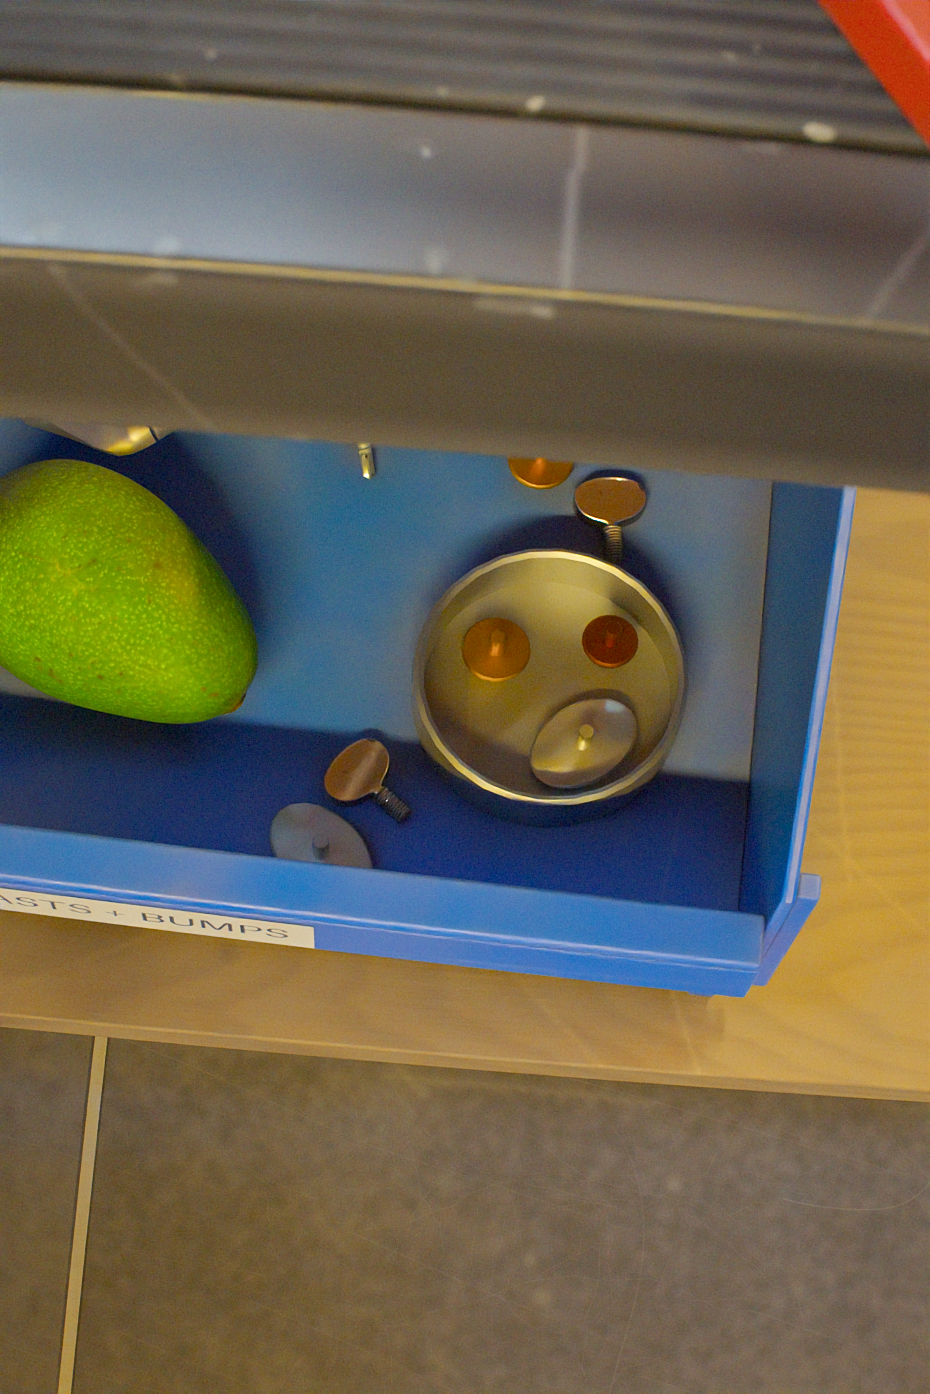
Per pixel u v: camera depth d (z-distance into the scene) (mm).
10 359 292
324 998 858
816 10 282
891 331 271
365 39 279
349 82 277
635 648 867
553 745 860
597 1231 1016
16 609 818
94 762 863
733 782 868
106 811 858
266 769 864
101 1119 1024
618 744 861
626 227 273
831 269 272
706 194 275
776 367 280
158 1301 1001
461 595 866
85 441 852
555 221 273
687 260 272
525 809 845
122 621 815
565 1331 1003
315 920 780
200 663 822
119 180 273
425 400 294
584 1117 1031
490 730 868
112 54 278
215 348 286
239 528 891
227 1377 993
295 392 294
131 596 815
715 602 888
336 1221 1014
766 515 899
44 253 270
